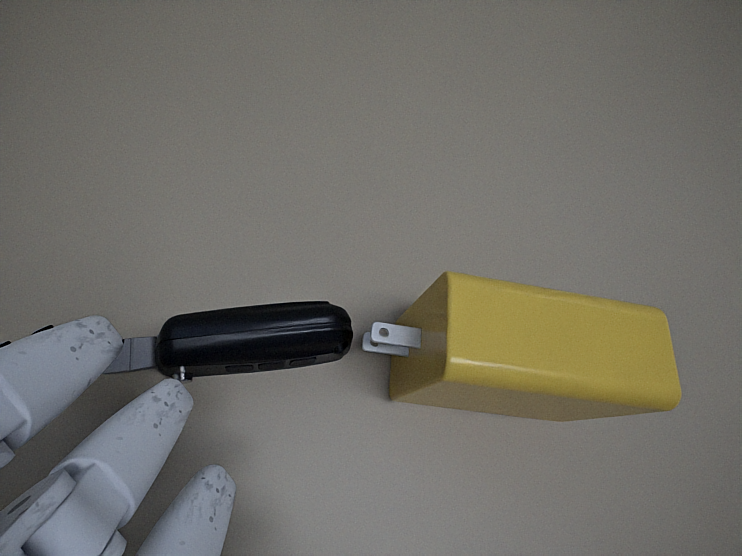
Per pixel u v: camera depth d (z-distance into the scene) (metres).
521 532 0.155
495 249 0.199
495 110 0.234
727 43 0.307
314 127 0.205
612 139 0.244
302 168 0.195
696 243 0.226
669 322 0.203
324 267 0.179
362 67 0.226
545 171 0.224
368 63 0.228
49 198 0.166
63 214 0.165
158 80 0.197
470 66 0.243
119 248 0.164
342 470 0.151
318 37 0.228
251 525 0.139
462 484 0.157
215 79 0.204
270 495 0.143
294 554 0.138
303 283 0.174
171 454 0.142
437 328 0.122
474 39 0.253
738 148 0.264
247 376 0.156
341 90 0.217
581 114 0.247
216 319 0.135
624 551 0.159
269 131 0.199
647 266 0.214
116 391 0.146
